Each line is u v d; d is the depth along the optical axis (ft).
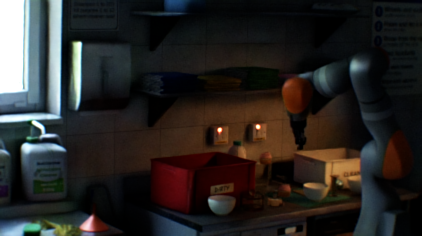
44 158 13.208
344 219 14.615
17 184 13.606
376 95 12.401
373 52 12.395
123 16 14.266
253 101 15.864
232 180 13.885
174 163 14.368
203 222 13.063
